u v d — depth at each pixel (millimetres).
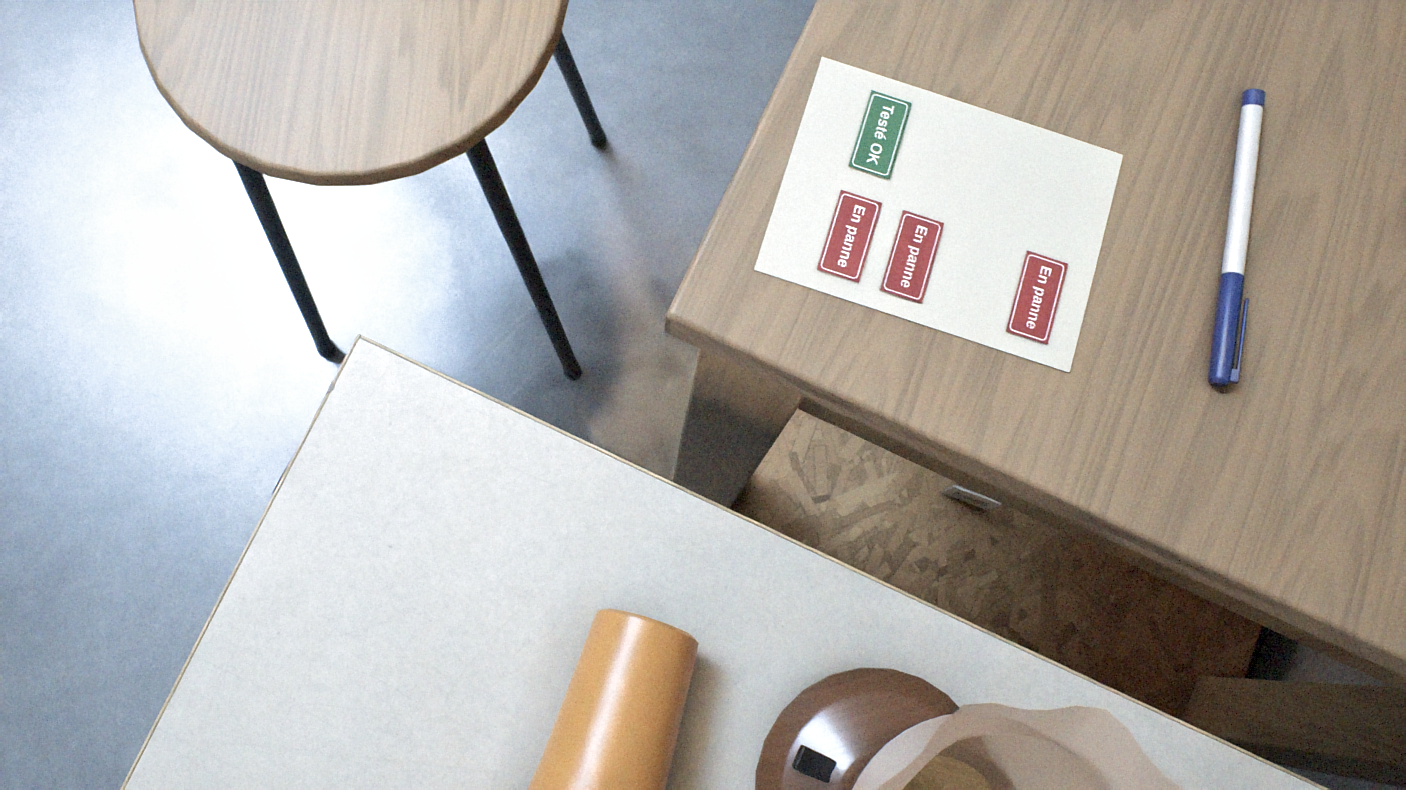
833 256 539
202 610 1330
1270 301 545
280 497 627
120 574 1333
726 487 987
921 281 538
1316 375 539
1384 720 853
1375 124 567
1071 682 625
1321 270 550
